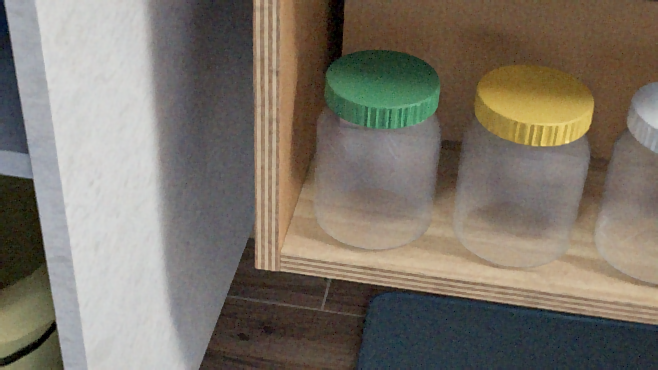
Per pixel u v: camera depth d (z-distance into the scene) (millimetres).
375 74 763
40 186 617
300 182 855
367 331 1213
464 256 800
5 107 659
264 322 1231
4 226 1165
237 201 1108
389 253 800
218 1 917
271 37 690
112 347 748
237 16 996
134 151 739
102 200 685
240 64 1036
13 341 788
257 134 736
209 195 979
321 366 1178
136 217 764
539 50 856
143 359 831
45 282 749
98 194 676
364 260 792
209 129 946
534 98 743
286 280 1291
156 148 790
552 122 719
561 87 756
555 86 757
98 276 697
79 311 672
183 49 828
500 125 730
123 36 684
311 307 1255
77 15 601
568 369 1181
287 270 806
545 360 1191
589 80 864
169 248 864
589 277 785
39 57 564
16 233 1156
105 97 665
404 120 738
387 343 1204
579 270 791
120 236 732
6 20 720
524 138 725
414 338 1212
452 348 1201
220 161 1006
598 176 889
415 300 1263
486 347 1204
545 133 722
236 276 1294
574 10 831
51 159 603
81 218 651
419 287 793
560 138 726
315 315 1243
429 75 764
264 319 1235
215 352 1190
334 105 747
